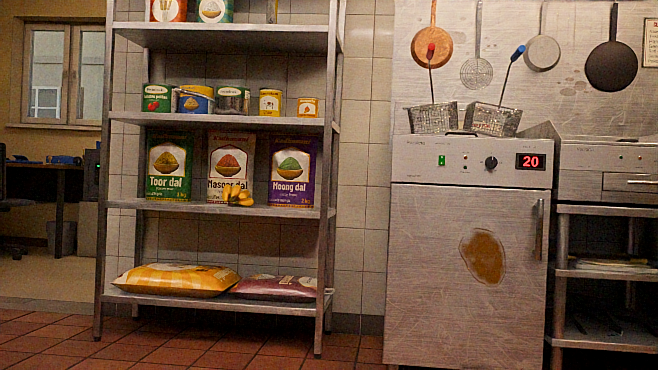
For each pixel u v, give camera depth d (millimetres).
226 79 2800
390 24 2716
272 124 2389
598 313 2401
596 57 2596
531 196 1933
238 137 2639
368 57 2730
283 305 2397
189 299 2428
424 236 1970
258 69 2783
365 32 2729
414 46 2666
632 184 1896
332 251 2707
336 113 2703
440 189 1964
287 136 2613
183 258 2826
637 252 2605
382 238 2724
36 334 2504
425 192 1969
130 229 2853
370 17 2726
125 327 2686
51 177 5177
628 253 2417
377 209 2726
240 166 2612
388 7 2717
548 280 2646
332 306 2750
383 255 2724
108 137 2441
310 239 2760
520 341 1938
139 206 2421
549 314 2339
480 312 1952
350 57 2739
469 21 2677
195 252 2819
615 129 2611
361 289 2735
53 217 5228
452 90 2686
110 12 2429
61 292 3367
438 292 1966
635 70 2585
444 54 2652
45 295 3268
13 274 3852
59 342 2406
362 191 2733
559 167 1925
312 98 2571
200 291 2435
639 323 2248
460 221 1957
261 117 2366
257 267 2787
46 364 2129
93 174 4778
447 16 2687
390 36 2716
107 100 2432
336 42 2505
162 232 2836
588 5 2621
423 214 1970
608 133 2615
